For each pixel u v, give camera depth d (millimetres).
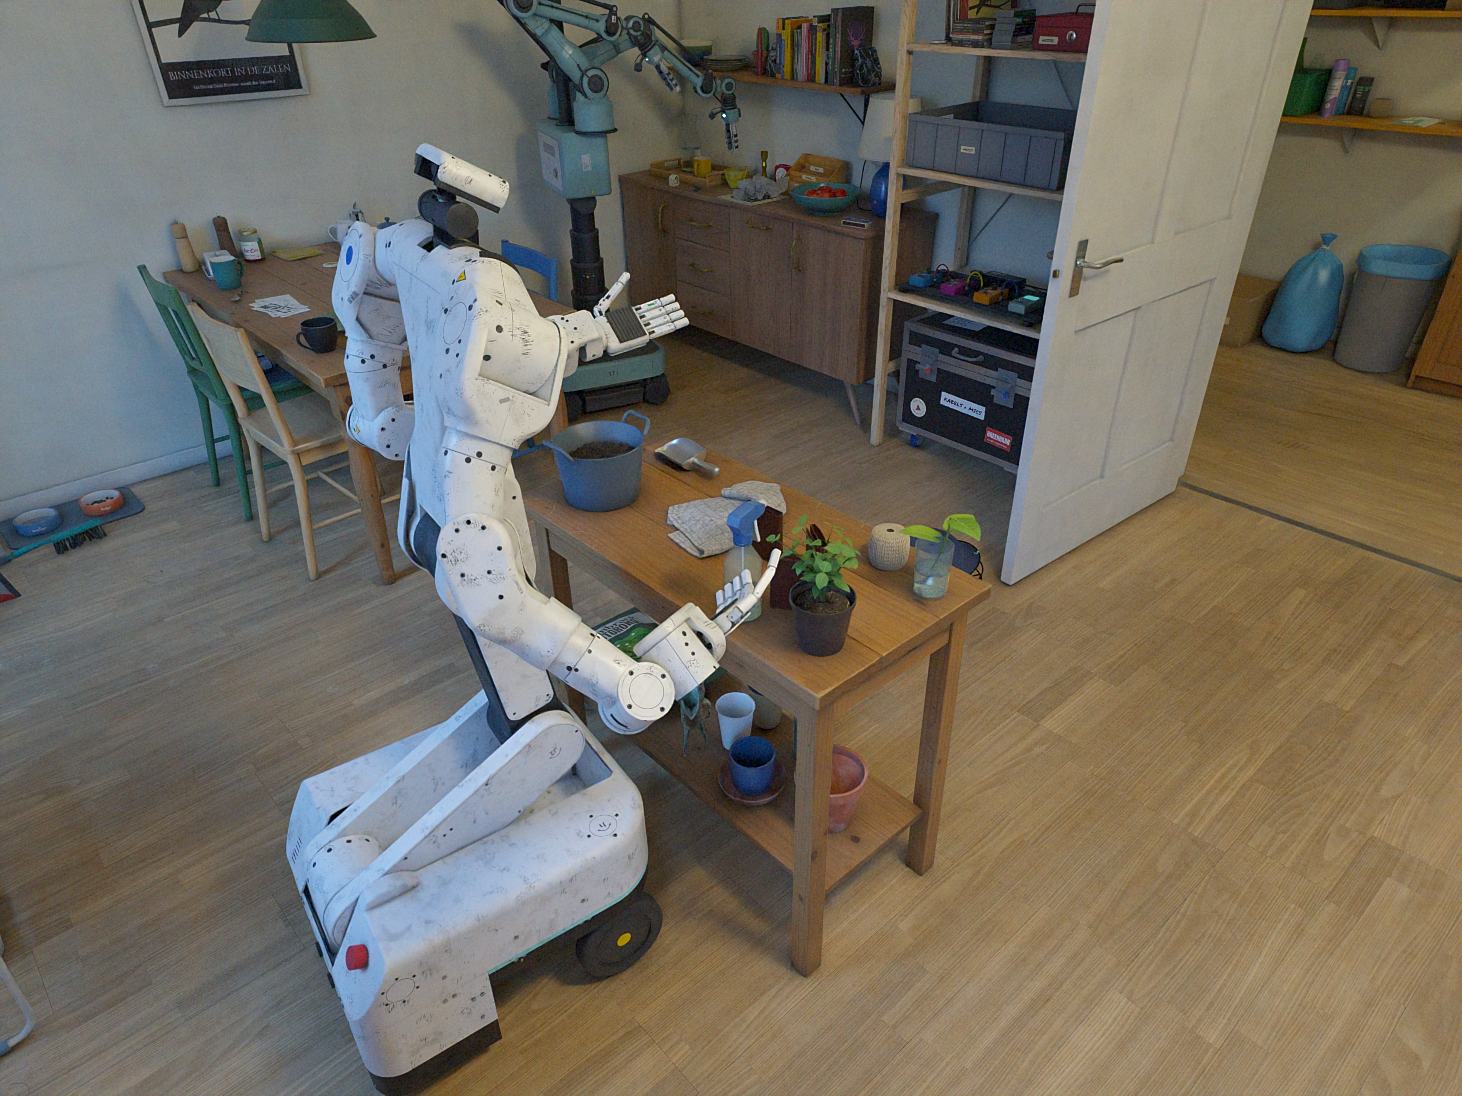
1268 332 4865
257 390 2894
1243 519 3461
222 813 2352
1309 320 4700
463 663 2824
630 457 1981
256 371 2838
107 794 2413
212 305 3260
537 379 1257
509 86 4211
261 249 3688
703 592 1773
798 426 4179
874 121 3695
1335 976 1955
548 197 4535
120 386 3657
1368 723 2568
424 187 4129
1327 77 4475
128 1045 1868
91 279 3471
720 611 1419
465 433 1205
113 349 3596
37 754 2537
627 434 2094
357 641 2922
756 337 4385
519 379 1248
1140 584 3124
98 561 3324
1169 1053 1823
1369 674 2736
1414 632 2896
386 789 1811
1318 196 4766
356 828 1808
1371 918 2067
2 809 2380
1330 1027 1866
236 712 2660
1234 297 4803
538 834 1789
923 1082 1779
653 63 3693
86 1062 1843
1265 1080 1781
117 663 2851
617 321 1880
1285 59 2858
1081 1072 1793
